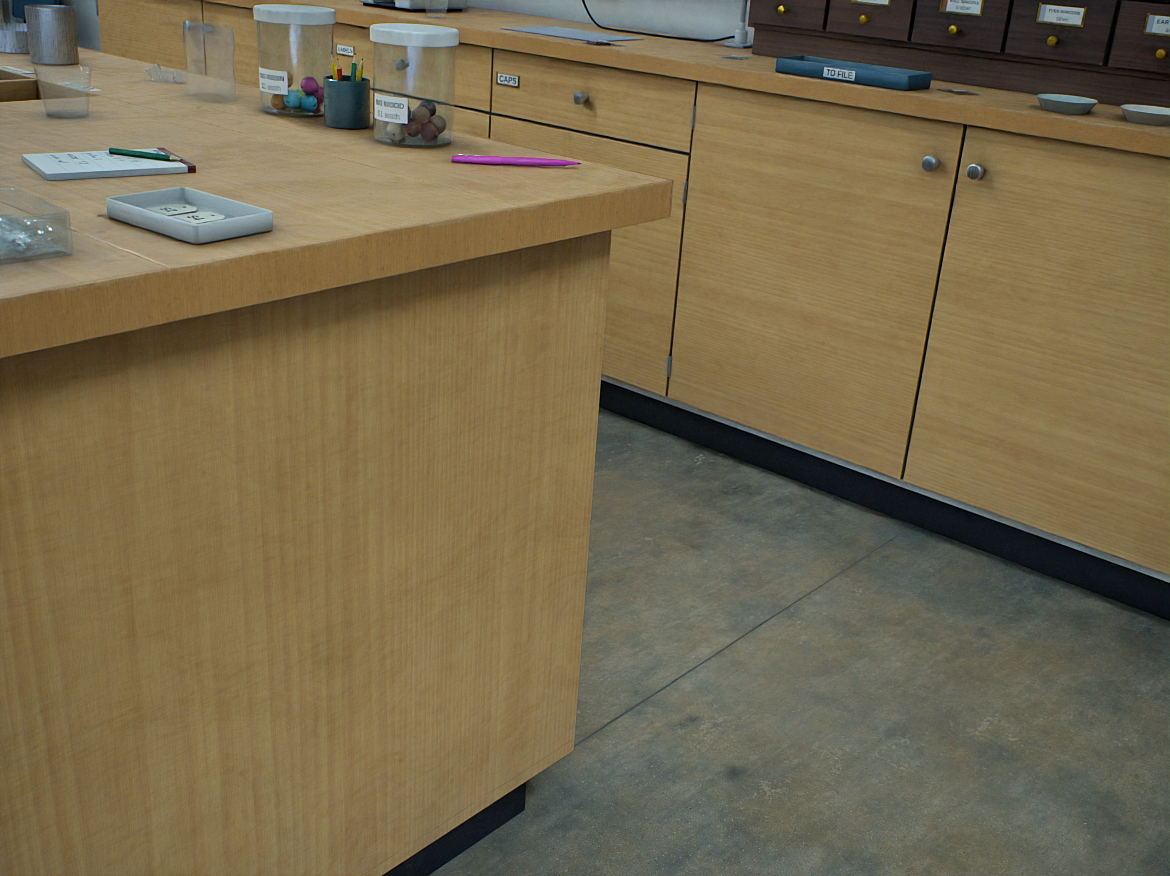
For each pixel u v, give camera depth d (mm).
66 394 987
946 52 2609
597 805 1786
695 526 2631
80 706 1088
